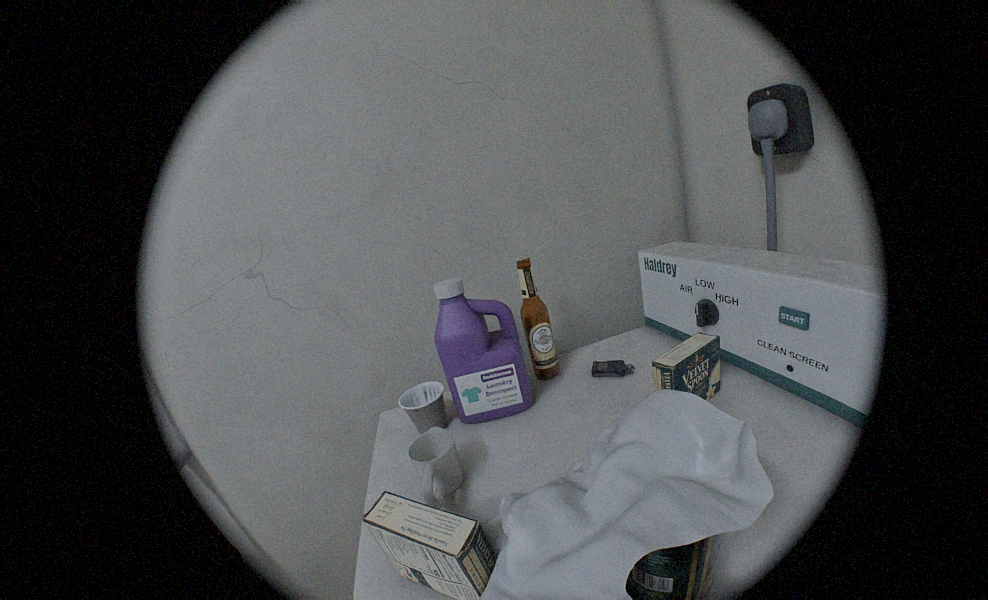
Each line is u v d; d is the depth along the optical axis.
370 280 0.635
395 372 0.691
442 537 0.235
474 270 0.686
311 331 0.626
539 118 0.648
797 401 0.385
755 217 0.614
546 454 0.416
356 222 0.604
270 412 0.638
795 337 0.379
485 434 0.480
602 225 0.740
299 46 0.503
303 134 0.544
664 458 0.215
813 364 0.360
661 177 0.752
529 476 0.387
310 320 0.621
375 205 0.607
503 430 0.480
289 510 0.697
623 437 0.244
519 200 0.677
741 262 0.453
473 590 0.236
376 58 0.545
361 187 0.593
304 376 0.642
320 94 0.535
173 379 0.565
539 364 0.573
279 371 0.626
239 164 0.524
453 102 0.599
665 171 0.751
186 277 0.538
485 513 0.347
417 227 0.636
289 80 0.514
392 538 0.252
